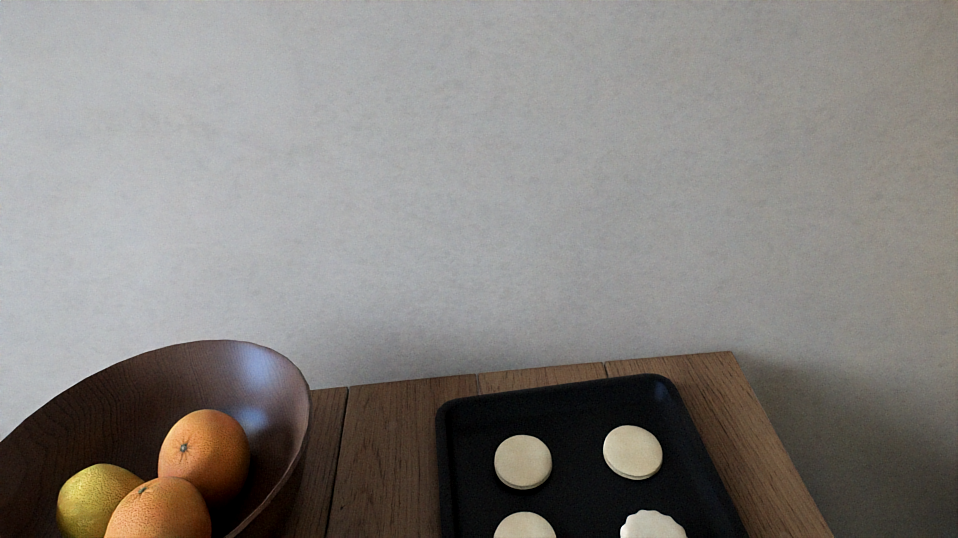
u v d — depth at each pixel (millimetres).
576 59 700
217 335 794
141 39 671
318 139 715
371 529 654
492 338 818
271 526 578
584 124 726
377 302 791
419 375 832
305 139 714
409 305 795
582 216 765
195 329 790
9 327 776
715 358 815
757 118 736
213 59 680
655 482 677
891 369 867
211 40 674
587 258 786
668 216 772
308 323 796
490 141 726
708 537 628
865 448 911
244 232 749
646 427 733
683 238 783
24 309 769
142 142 707
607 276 796
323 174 729
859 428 899
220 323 789
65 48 672
